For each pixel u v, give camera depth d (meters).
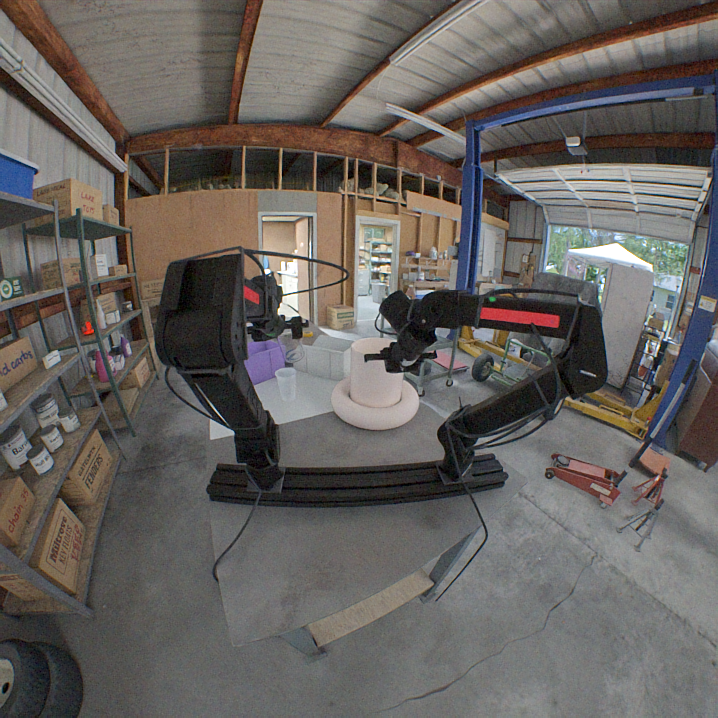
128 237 2.681
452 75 2.008
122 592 0.628
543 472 1.457
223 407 0.307
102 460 1.120
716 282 0.808
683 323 2.749
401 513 0.450
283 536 0.394
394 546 0.383
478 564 0.947
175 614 0.633
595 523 0.985
